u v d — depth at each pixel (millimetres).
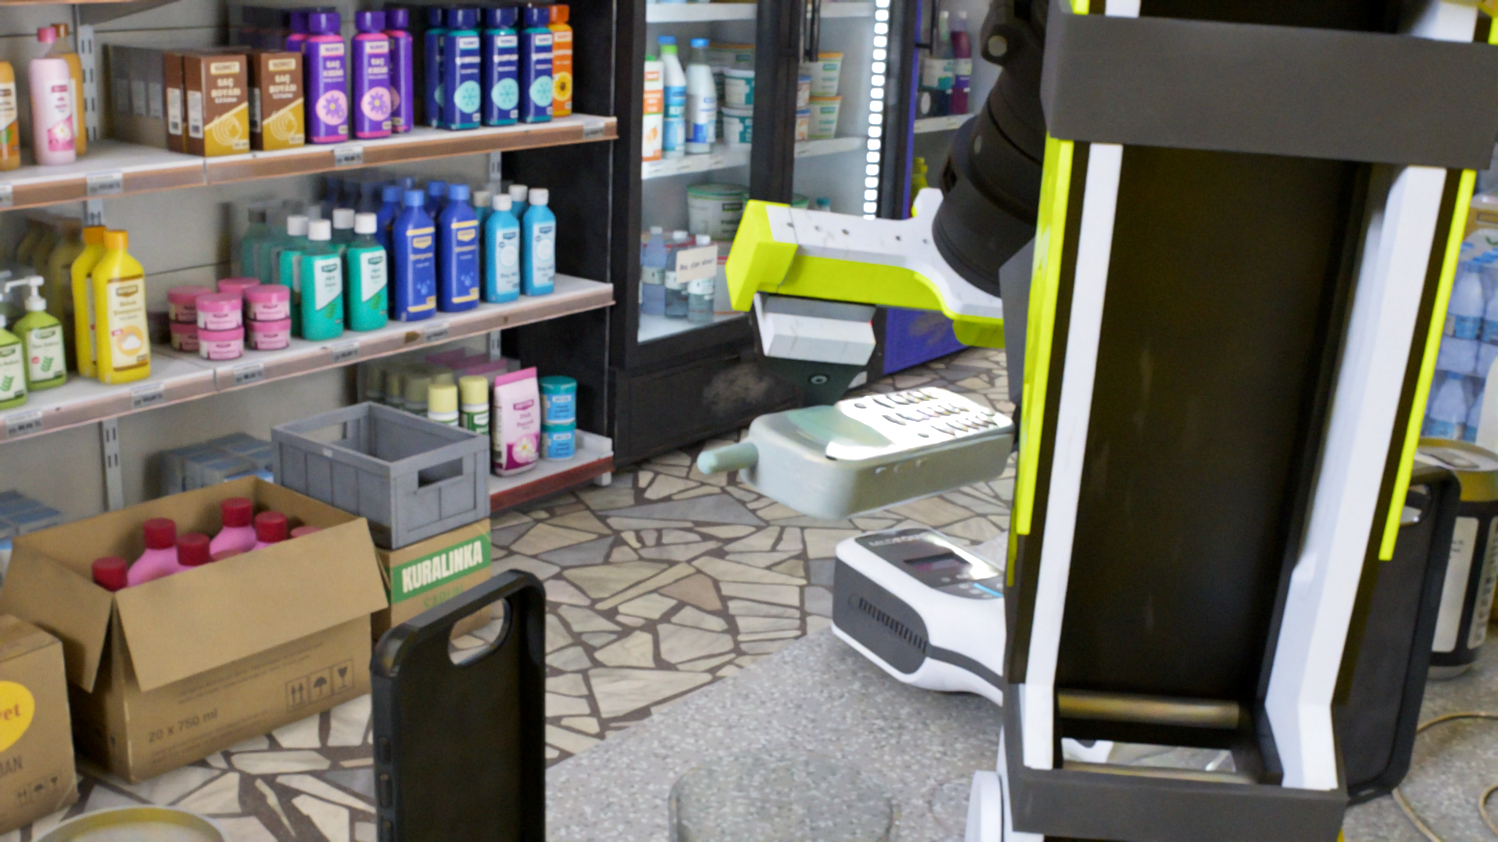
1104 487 329
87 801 2235
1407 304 274
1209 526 330
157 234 2959
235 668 2381
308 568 2426
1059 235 275
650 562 3195
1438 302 273
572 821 666
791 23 3751
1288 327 310
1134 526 332
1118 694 347
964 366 4752
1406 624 698
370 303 2990
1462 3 251
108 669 2249
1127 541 334
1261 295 308
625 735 739
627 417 3627
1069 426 290
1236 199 300
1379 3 277
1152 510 330
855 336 581
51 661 2145
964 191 544
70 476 2921
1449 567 804
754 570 3178
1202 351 314
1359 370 286
